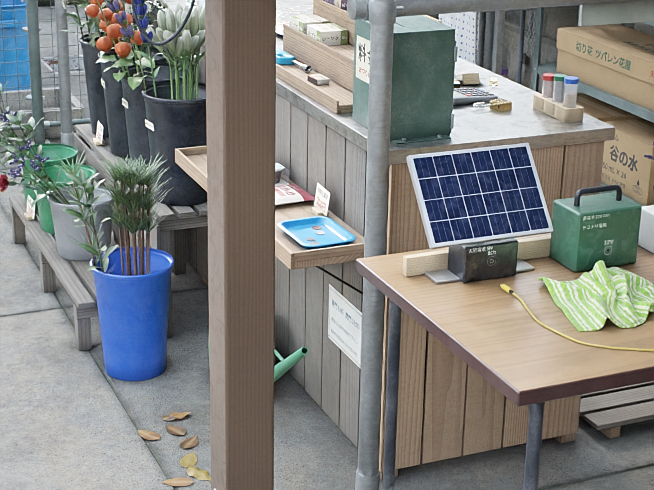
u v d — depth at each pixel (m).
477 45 5.700
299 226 3.319
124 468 3.418
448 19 5.857
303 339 3.736
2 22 6.300
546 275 2.733
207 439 3.565
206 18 2.547
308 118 3.515
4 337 4.136
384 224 3.016
